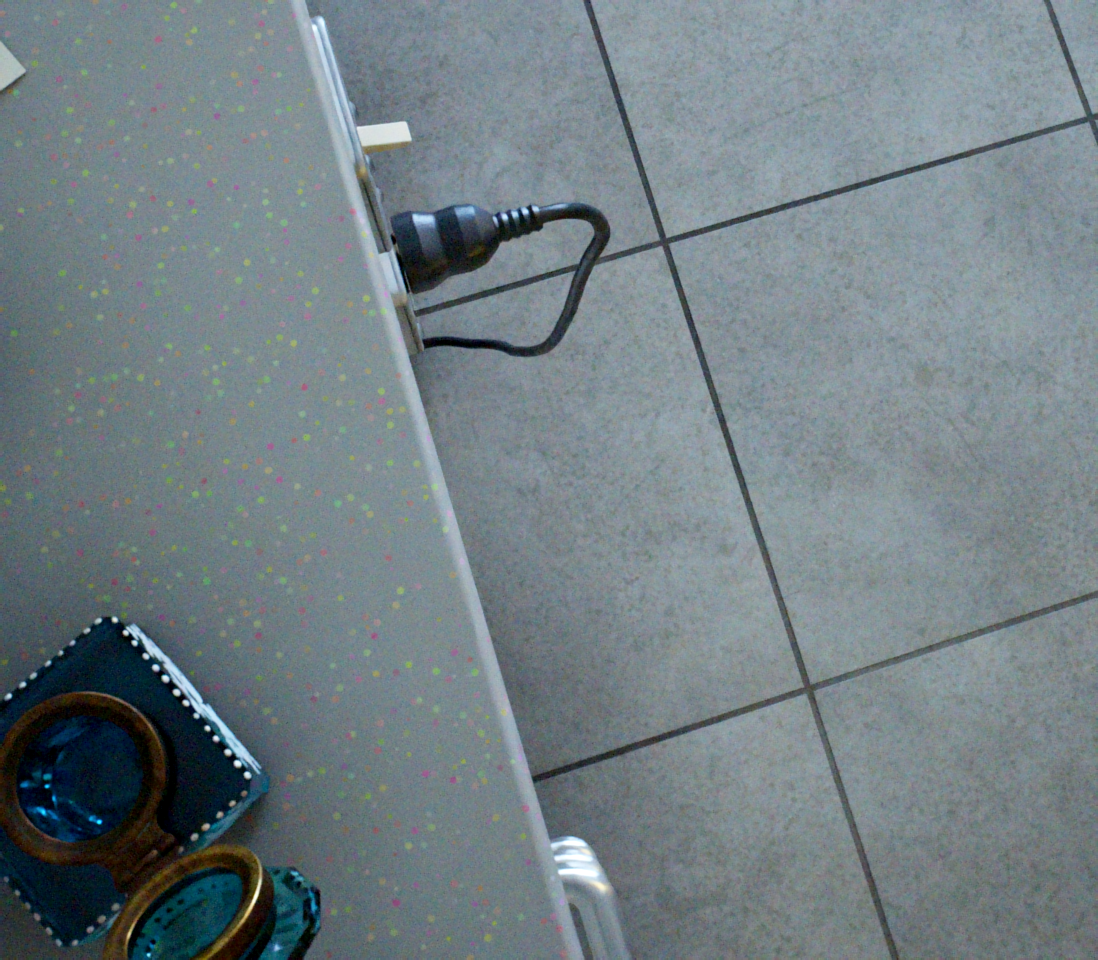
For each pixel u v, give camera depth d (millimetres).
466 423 1505
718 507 1506
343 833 559
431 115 1558
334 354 590
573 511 1496
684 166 1566
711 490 1509
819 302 1550
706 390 1526
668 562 1494
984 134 1593
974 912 1454
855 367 1540
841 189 1573
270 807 559
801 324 1545
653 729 1465
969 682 1492
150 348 586
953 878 1458
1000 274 1567
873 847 1458
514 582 1481
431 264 869
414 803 563
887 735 1478
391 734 566
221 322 589
